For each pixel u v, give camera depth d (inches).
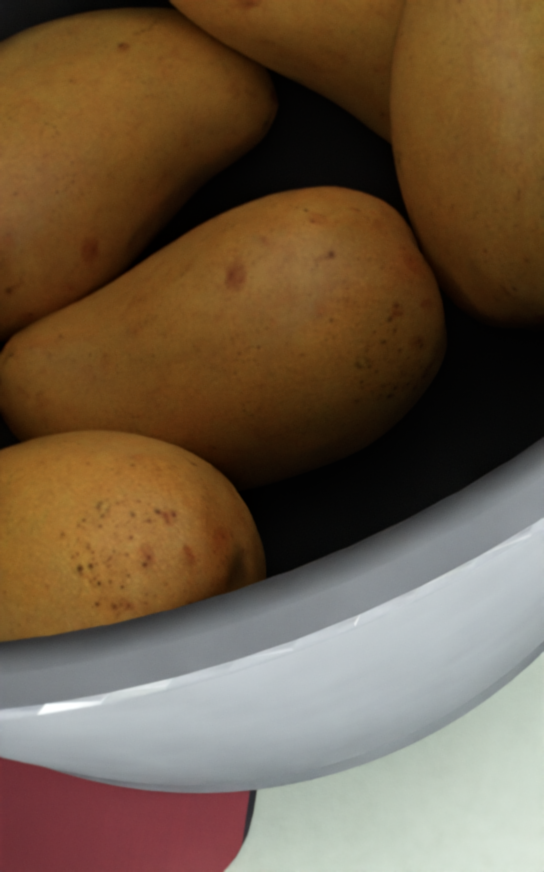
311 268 16.53
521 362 19.73
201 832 19.17
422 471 19.52
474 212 16.81
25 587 15.86
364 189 20.13
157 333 16.91
